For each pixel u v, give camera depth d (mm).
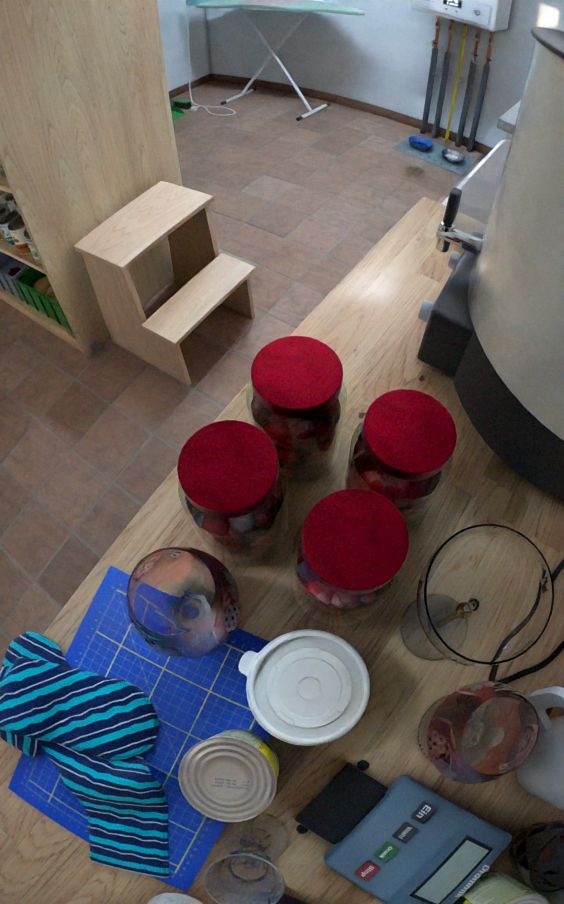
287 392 432
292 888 348
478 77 2068
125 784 371
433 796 359
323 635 406
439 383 605
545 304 366
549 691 346
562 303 347
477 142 2475
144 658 460
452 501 536
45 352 1793
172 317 1520
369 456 419
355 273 691
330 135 2538
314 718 375
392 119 2686
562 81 224
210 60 2914
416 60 2192
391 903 292
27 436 1624
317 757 418
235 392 1690
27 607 1356
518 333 417
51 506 1507
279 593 494
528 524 522
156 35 1036
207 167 2363
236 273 1604
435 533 520
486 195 1134
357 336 637
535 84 264
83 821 372
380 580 360
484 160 968
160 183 1486
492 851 310
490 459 558
